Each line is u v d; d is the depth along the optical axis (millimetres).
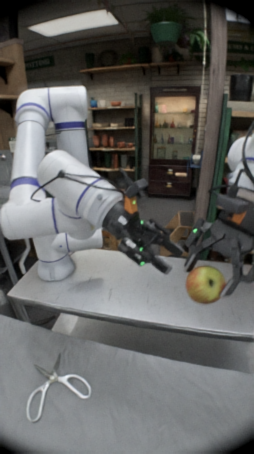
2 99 1519
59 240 1018
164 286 1039
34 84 4069
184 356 1165
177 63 3071
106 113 4007
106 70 3527
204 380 554
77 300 977
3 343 669
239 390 518
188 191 3877
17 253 2285
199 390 531
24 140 661
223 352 1166
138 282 1069
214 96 1247
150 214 3453
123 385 555
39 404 509
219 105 1263
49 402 515
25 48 3372
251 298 941
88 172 453
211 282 386
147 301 959
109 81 3714
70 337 694
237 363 1099
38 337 693
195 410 487
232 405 487
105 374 584
